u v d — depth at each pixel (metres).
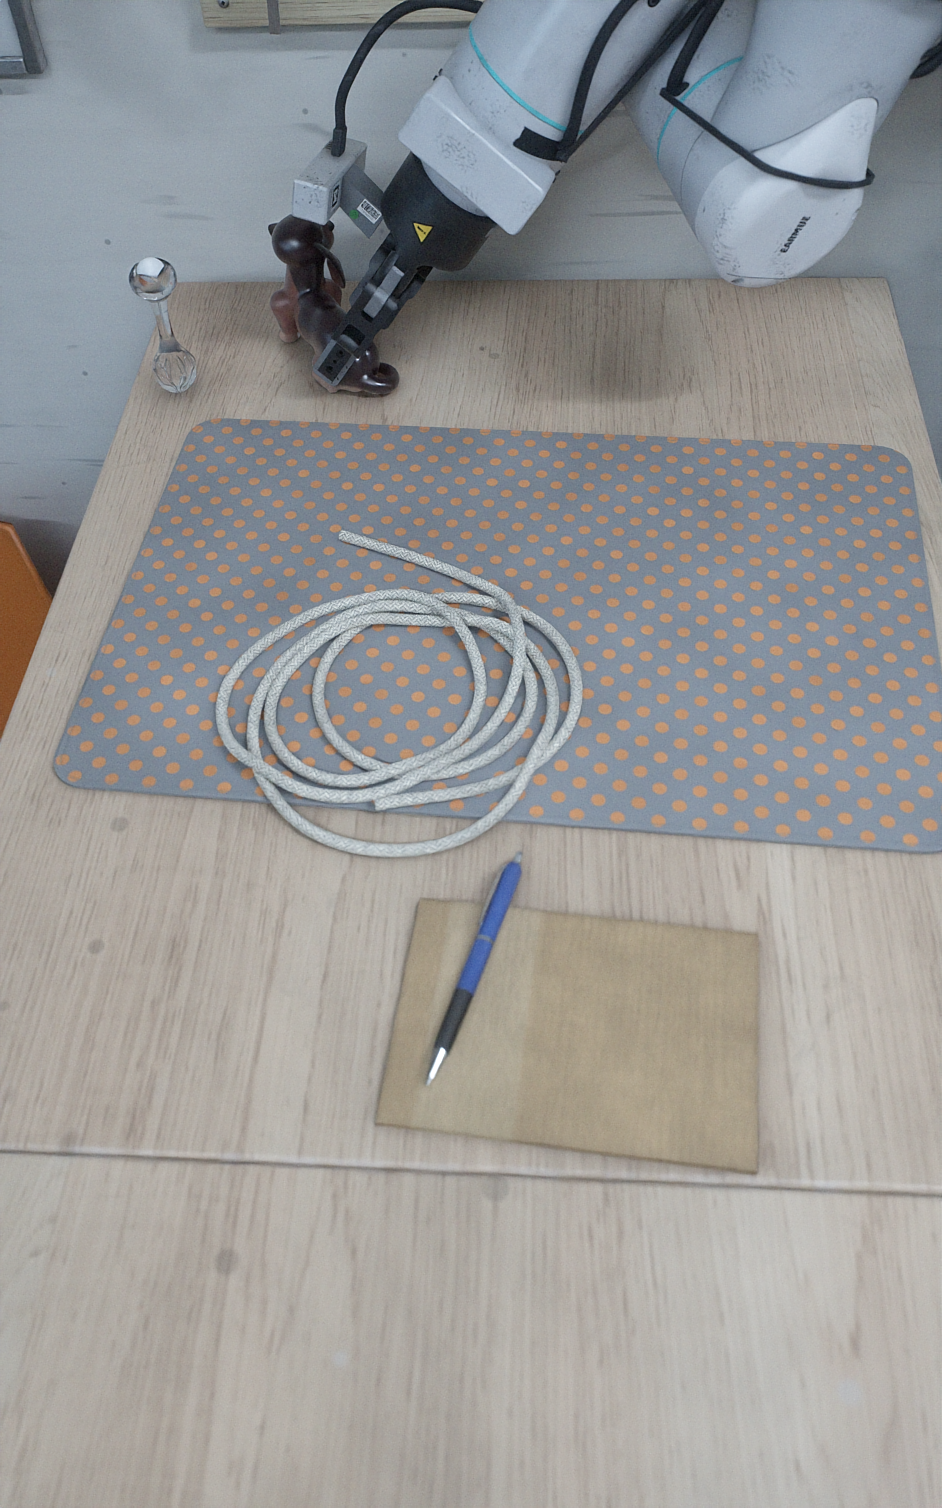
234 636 0.828
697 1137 0.604
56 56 0.985
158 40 0.971
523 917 0.684
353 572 0.861
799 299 1.045
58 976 0.679
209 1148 0.616
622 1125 0.609
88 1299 0.574
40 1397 0.550
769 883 0.695
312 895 0.704
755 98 0.735
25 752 0.779
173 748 0.771
